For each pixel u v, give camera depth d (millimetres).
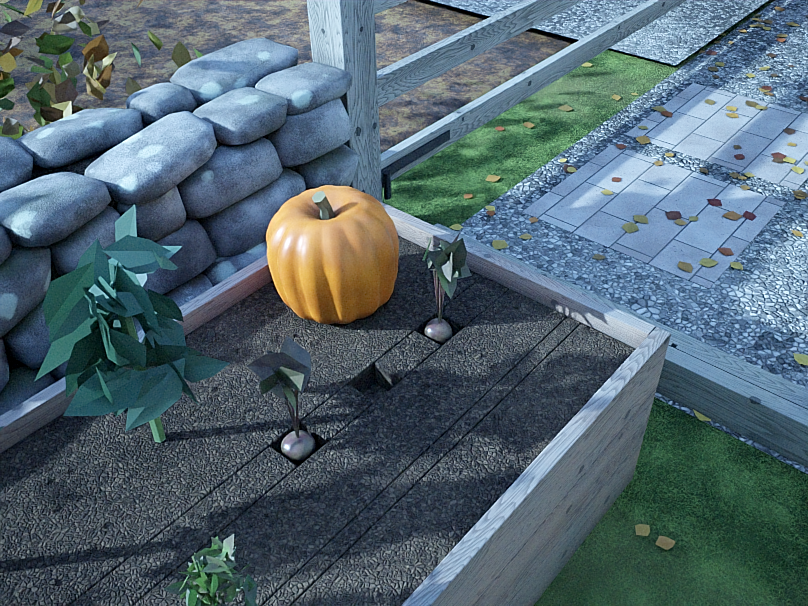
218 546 1103
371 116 2456
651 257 2708
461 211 2970
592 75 3900
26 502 1429
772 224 2851
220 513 1400
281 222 1688
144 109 2120
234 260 2174
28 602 1275
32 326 1777
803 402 1995
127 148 1925
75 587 1294
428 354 1707
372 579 1292
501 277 1883
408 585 1282
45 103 2914
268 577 1299
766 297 2531
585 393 1605
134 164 1864
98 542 1359
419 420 1559
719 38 4212
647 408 1785
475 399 1600
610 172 3159
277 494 1429
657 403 2187
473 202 3017
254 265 1891
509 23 2923
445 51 2693
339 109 2253
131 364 1384
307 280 1654
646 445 2072
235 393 1630
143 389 1388
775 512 1902
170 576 1305
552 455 1420
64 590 1290
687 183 3079
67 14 2715
